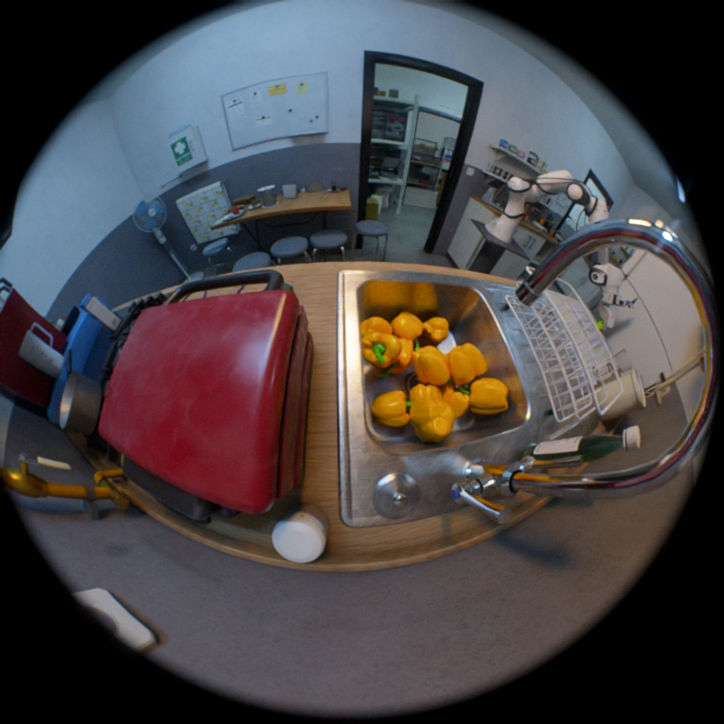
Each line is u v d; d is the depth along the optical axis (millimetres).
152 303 354
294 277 388
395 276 390
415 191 3867
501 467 148
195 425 110
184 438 104
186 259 1736
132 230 816
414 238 2200
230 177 1031
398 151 1908
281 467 129
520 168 771
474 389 318
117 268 782
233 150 800
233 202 1145
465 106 439
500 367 329
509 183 456
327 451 222
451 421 246
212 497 87
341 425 236
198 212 1190
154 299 335
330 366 283
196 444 103
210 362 137
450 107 995
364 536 165
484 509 95
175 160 589
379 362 335
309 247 1932
